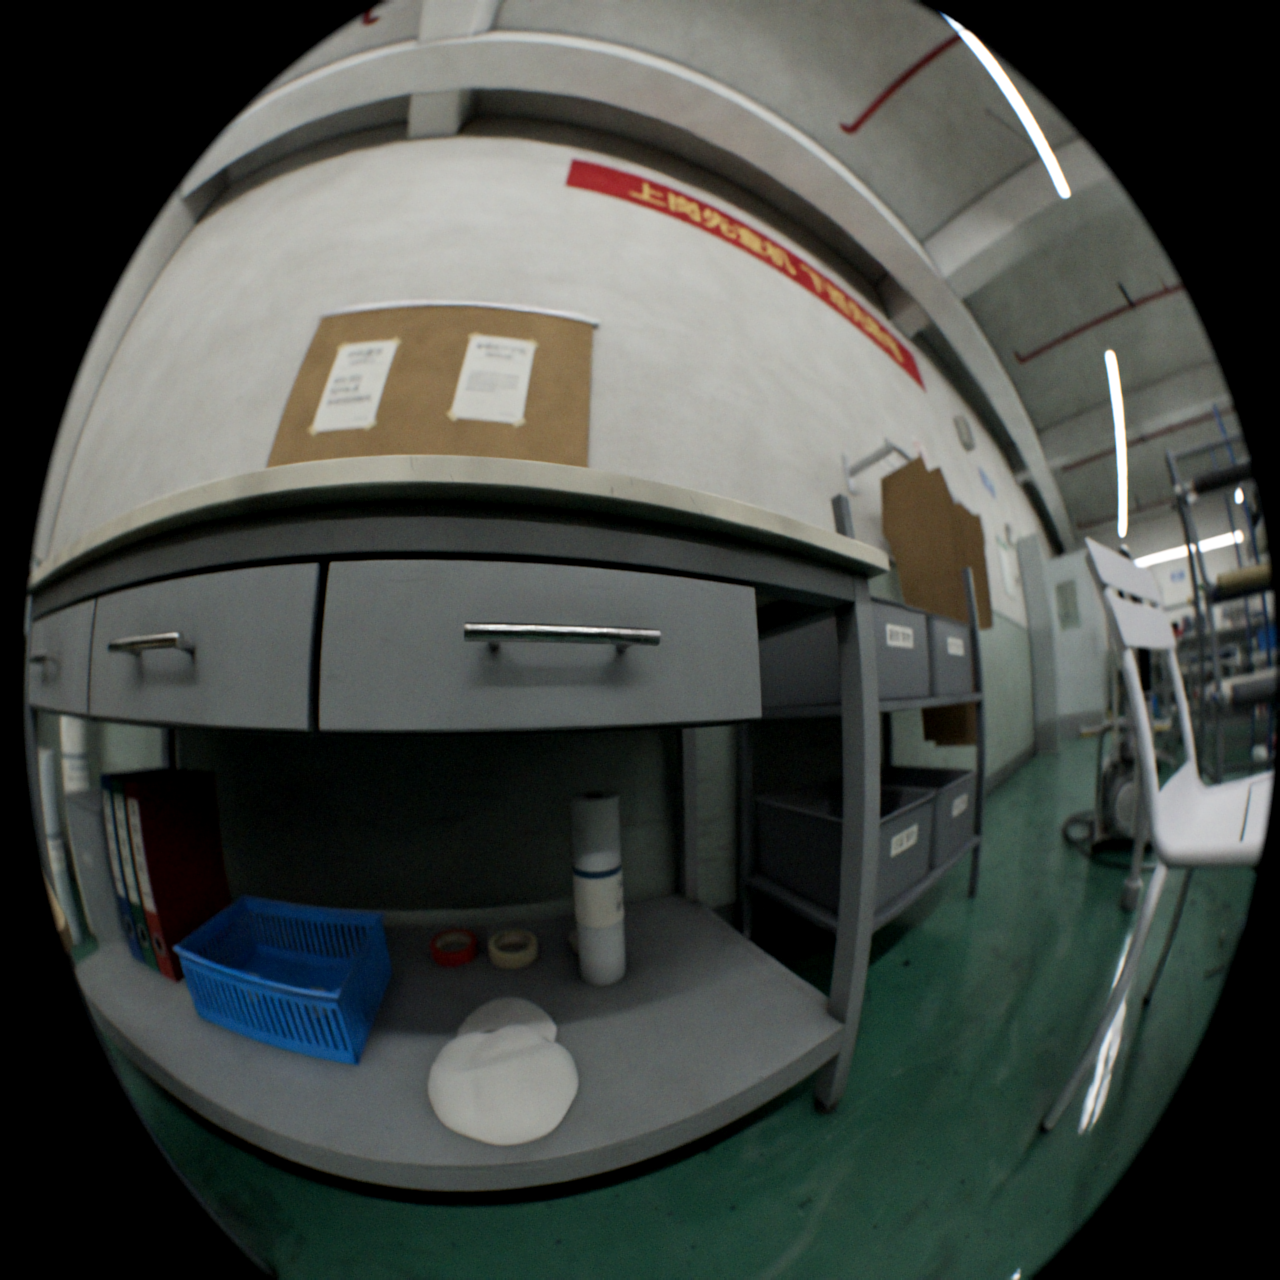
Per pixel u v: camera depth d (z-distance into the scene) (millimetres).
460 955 592
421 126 645
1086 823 964
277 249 494
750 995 526
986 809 1677
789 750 1186
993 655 2130
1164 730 1137
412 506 262
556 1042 433
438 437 818
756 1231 227
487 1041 379
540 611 302
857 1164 286
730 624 373
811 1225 213
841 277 1872
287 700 212
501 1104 282
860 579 465
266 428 601
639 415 1069
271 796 601
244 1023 208
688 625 354
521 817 858
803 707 827
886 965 761
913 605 1318
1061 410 2365
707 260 1295
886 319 2086
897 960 765
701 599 362
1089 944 401
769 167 1148
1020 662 2547
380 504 250
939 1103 321
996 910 782
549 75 586
